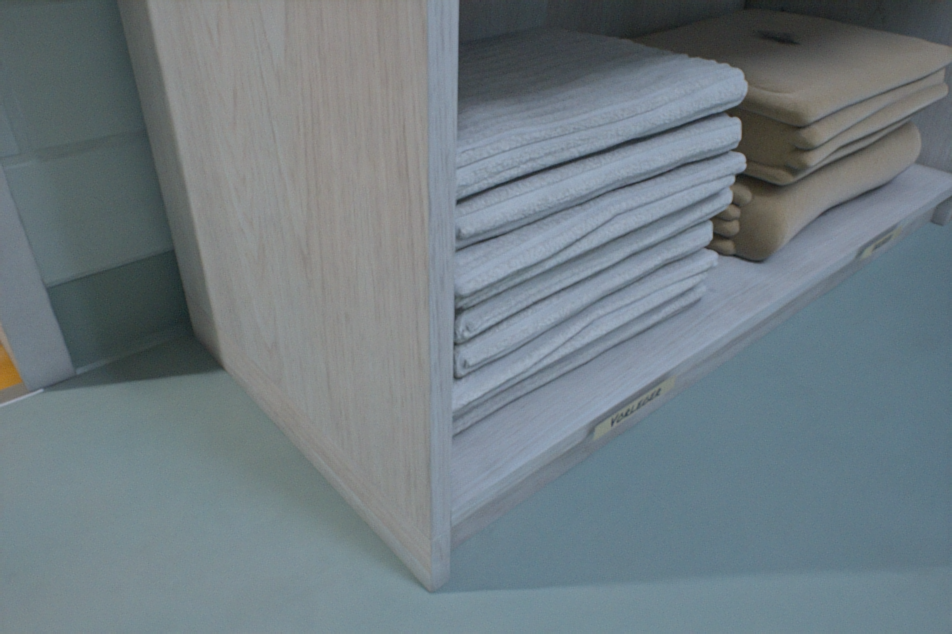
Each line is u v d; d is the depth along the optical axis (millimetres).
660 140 573
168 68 563
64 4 591
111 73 636
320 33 377
